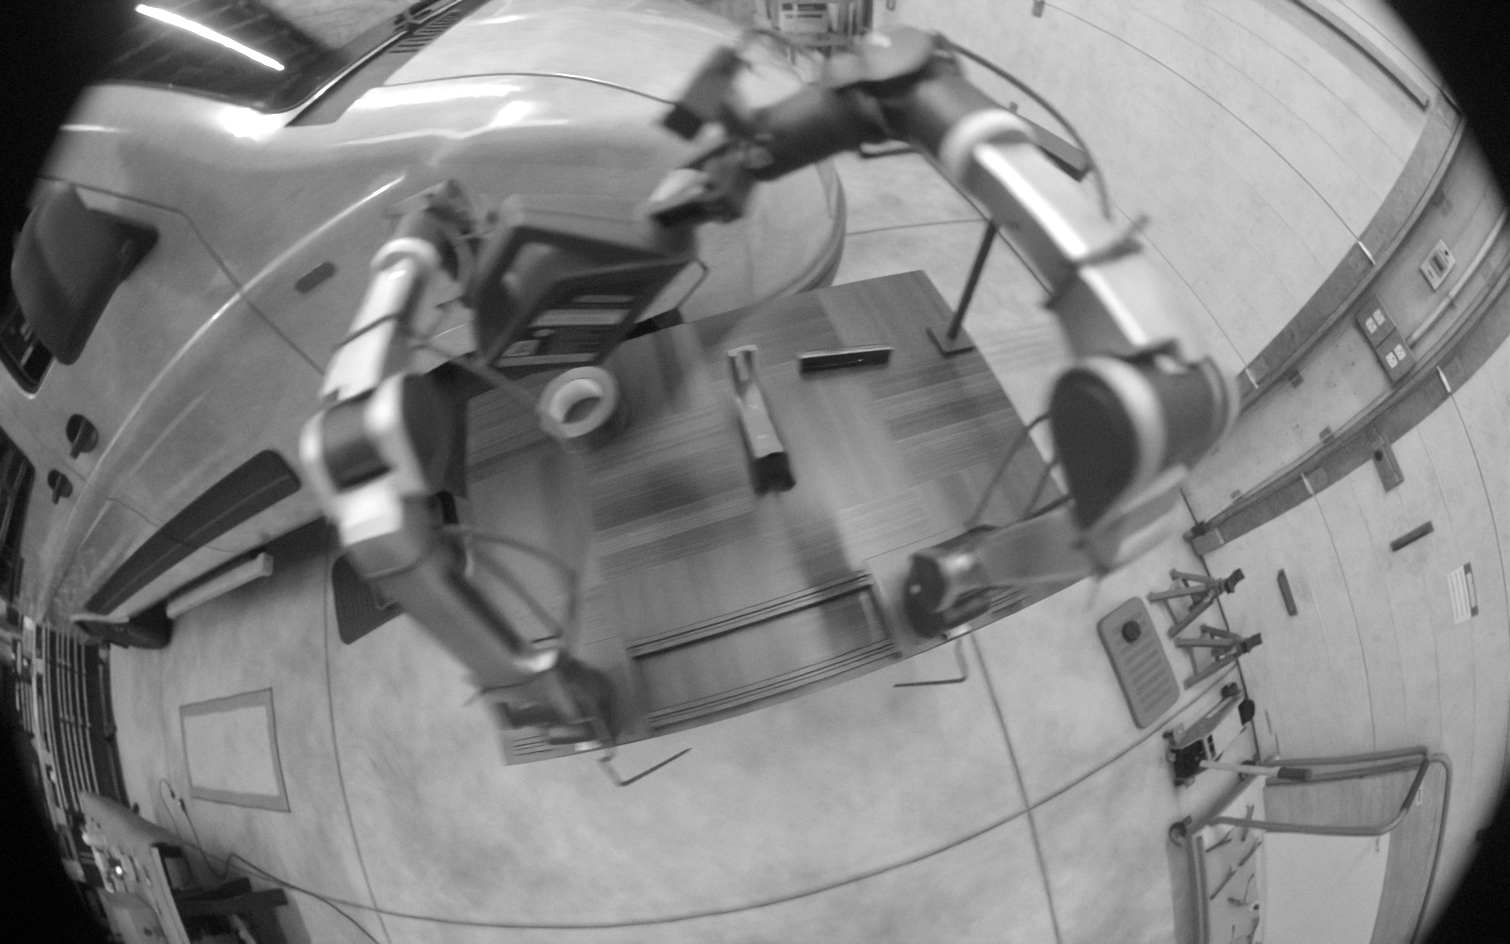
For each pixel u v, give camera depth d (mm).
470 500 664
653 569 611
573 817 1171
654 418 700
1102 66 954
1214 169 792
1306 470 861
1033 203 178
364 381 230
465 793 1187
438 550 279
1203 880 743
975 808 1135
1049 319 1808
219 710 1211
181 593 1037
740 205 289
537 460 683
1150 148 986
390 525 236
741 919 1040
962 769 1186
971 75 1609
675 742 1263
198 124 170
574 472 387
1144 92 868
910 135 230
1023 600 570
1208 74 599
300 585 1481
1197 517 1410
